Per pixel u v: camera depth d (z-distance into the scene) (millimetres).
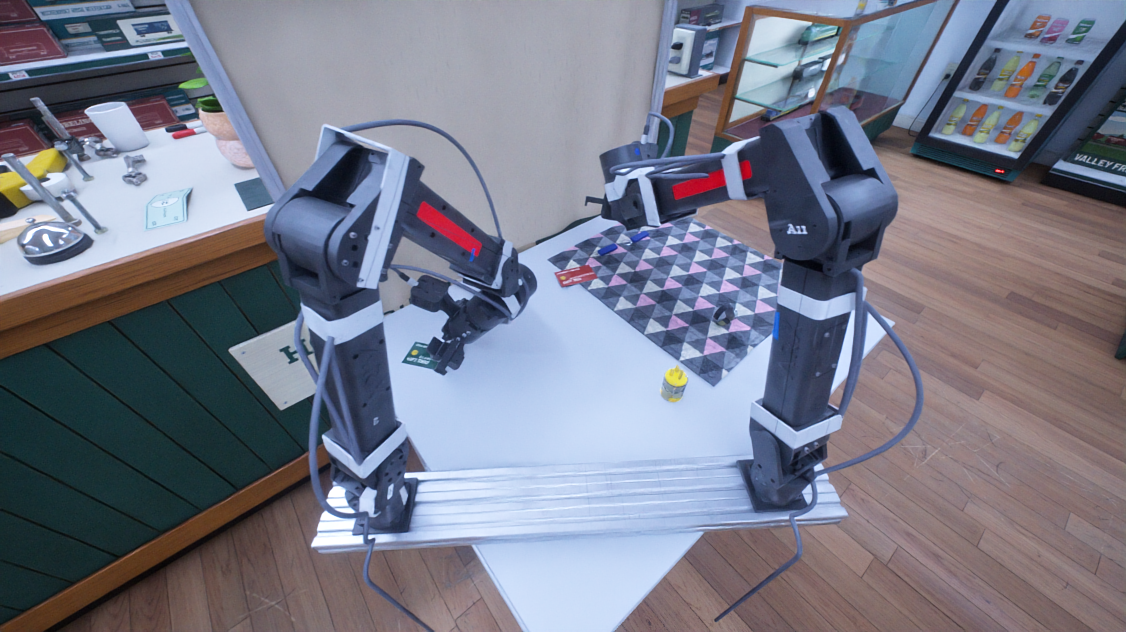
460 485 567
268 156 590
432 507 547
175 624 1090
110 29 1716
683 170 480
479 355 771
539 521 537
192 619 1097
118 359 803
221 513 1142
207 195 841
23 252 666
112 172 924
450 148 752
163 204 792
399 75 644
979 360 1671
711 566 1167
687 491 562
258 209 799
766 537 1218
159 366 861
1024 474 1339
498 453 632
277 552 1209
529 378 732
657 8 878
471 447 640
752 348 768
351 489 484
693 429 656
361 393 402
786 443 461
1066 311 1861
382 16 590
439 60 660
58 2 1676
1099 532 1214
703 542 1211
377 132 672
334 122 617
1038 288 1973
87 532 949
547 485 566
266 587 1147
